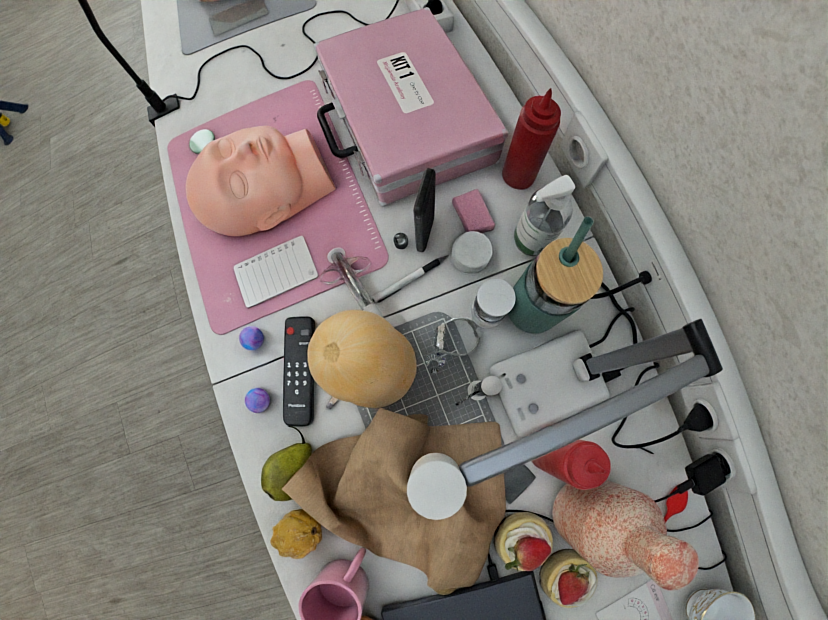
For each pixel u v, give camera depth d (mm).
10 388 1387
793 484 410
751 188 357
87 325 1425
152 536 1272
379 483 543
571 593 490
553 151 735
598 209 670
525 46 593
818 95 253
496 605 529
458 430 596
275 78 732
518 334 625
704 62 344
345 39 644
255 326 640
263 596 1229
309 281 648
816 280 316
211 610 1220
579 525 455
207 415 1349
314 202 674
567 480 437
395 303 640
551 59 560
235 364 630
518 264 647
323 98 717
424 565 530
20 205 1550
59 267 1478
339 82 625
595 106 542
